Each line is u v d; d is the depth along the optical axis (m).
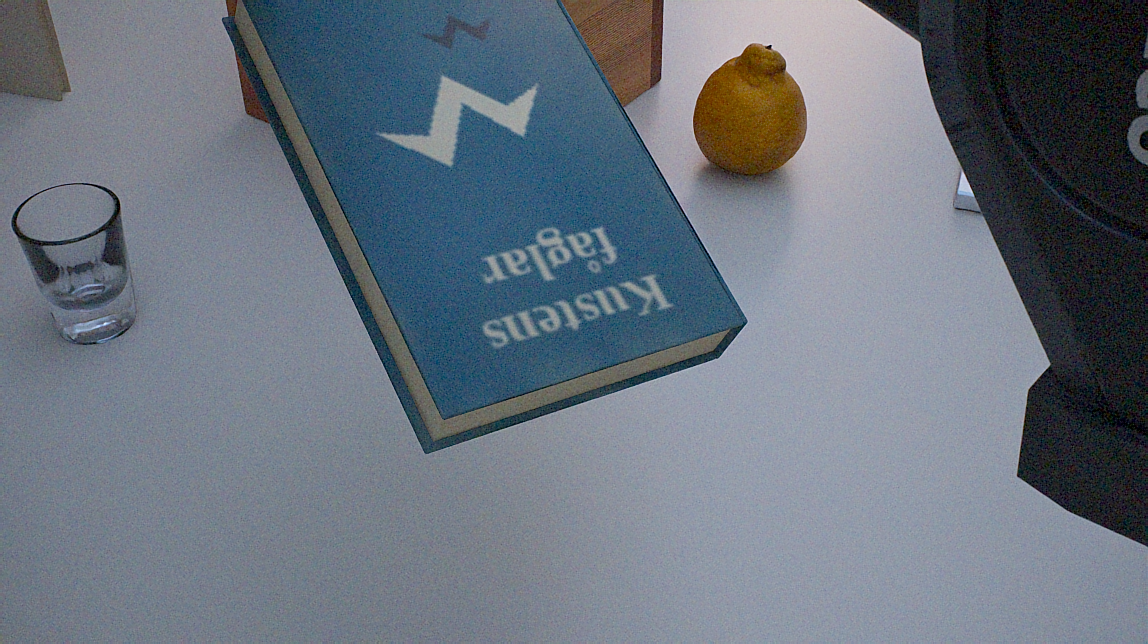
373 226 0.485
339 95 0.509
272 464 0.691
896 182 0.872
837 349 0.752
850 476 0.680
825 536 0.651
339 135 0.500
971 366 0.740
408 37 0.533
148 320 0.777
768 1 1.058
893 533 0.652
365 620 0.617
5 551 0.649
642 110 0.940
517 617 0.617
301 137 0.513
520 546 0.648
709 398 0.724
